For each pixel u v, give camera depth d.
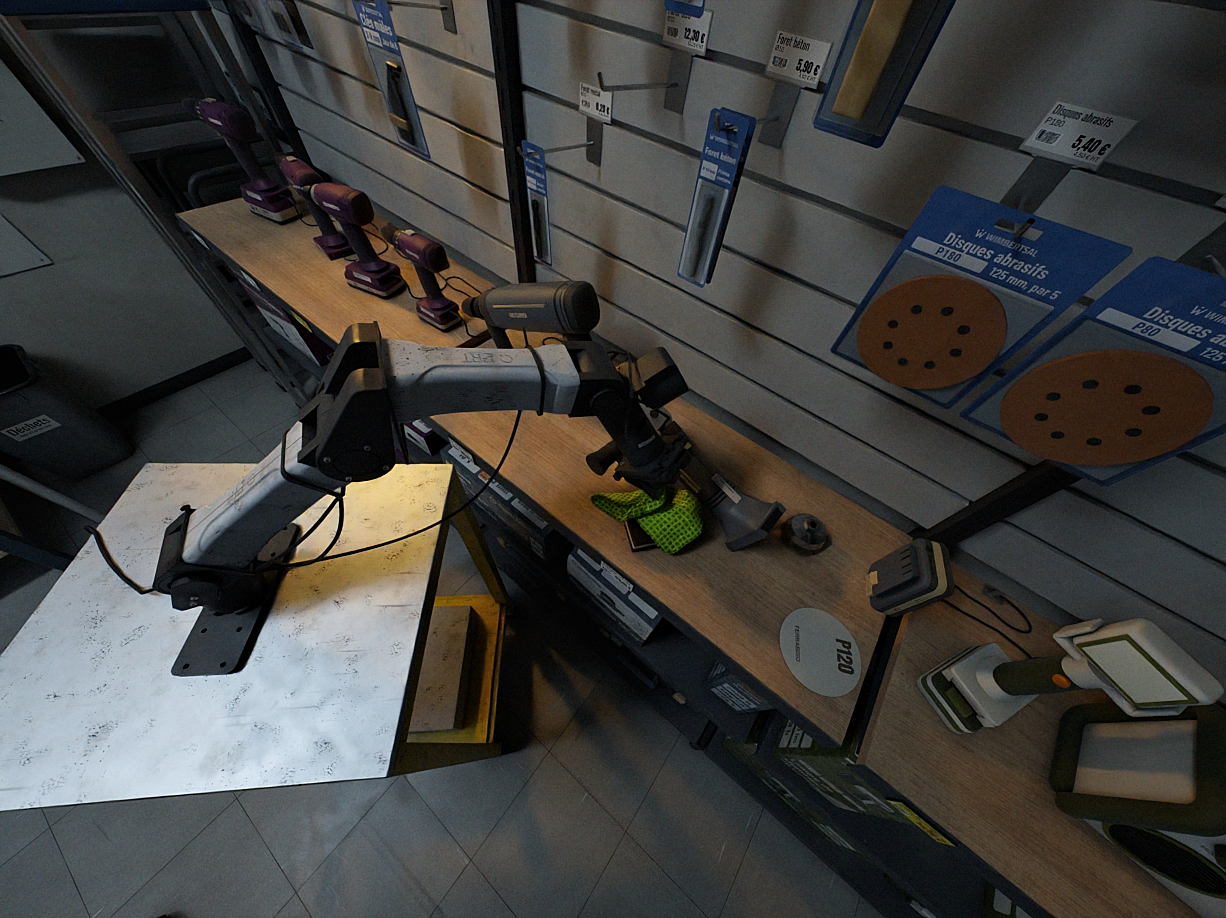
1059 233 0.320
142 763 0.437
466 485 1.043
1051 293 0.345
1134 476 0.494
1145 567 0.546
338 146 1.137
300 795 1.122
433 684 1.030
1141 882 0.493
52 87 1.059
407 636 0.532
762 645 0.608
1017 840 0.504
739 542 0.660
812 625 0.632
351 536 0.602
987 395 0.422
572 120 0.660
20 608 1.316
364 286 0.986
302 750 0.455
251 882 1.021
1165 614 0.567
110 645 0.495
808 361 0.662
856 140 0.384
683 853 1.129
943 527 0.672
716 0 0.464
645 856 1.118
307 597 0.548
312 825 1.090
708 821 1.174
